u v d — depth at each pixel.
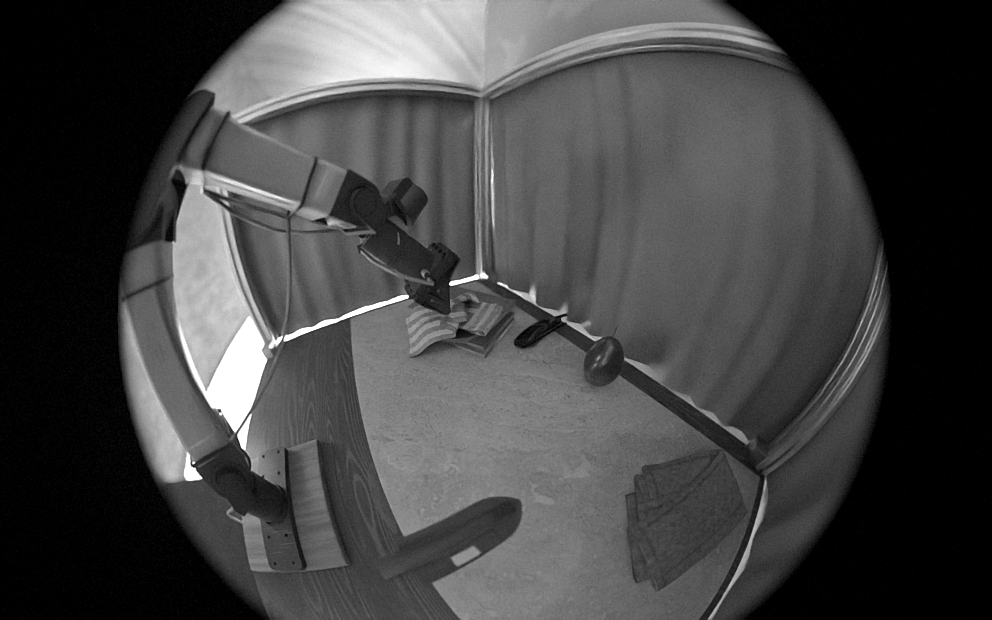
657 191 0.266
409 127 0.413
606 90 0.229
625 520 0.160
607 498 0.192
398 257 0.273
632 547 0.121
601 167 0.331
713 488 0.136
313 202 0.138
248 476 0.072
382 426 0.277
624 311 0.398
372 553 0.117
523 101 0.384
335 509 0.150
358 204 0.182
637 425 0.281
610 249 0.391
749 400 0.196
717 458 0.166
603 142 0.299
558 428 0.291
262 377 0.302
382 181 0.455
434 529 0.142
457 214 0.639
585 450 0.257
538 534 0.163
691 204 0.228
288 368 0.346
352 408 0.298
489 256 0.723
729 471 0.140
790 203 0.083
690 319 0.284
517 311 0.578
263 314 0.353
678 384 0.325
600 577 0.103
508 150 0.494
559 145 0.382
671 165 0.226
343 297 0.528
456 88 0.374
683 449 0.226
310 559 0.068
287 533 0.077
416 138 0.447
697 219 0.229
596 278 0.436
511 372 0.392
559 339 0.477
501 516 0.143
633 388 0.348
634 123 0.232
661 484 0.178
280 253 0.357
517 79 0.315
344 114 0.289
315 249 0.416
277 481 0.131
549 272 0.548
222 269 1.518
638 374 0.381
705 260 0.238
